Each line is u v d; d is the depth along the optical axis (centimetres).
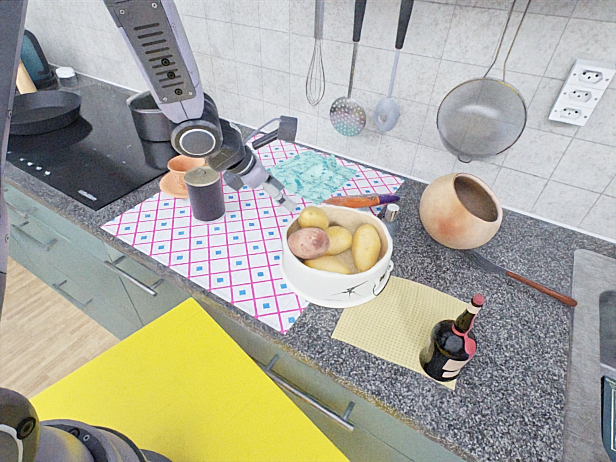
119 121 116.8
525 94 71.3
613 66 60.5
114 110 123.6
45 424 29.9
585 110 63.9
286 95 102.7
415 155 91.4
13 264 190.6
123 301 104.4
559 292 63.7
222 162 44.1
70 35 143.4
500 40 68.6
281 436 49.7
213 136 39.6
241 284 65.5
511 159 79.5
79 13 132.6
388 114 81.3
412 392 51.1
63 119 110.0
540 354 56.2
